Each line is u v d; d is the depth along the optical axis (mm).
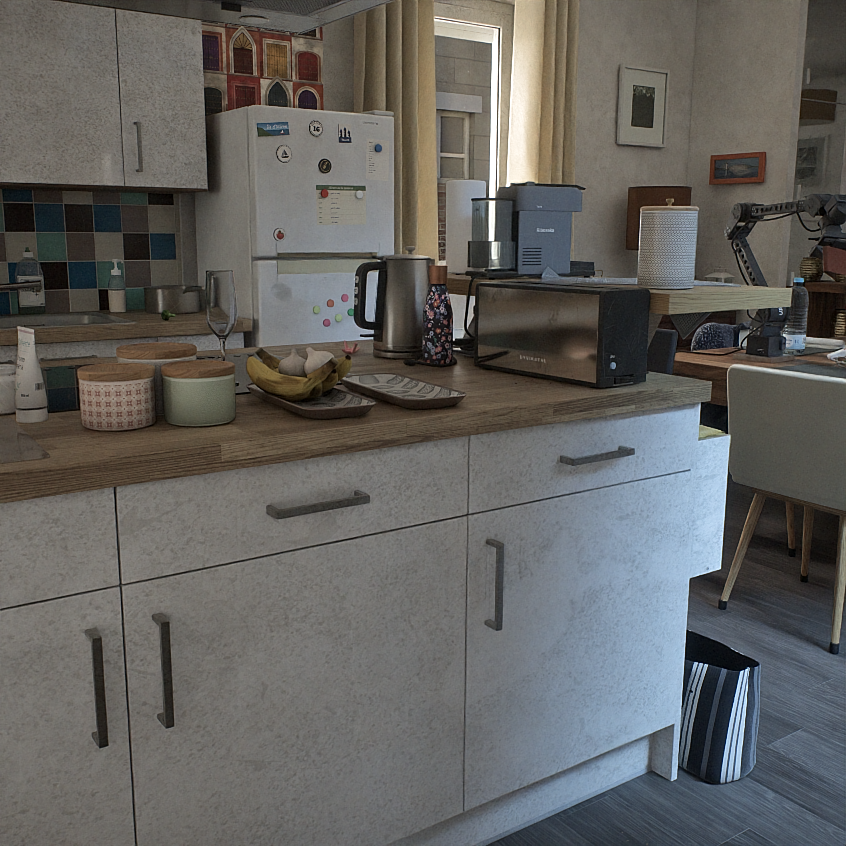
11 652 1239
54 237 3398
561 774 1984
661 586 1976
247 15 1989
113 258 3528
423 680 1648
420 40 3924
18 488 1189
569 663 1854
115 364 1485
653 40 4911
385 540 1553
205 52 3583
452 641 1672
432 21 3859
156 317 3266
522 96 4283
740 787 2090
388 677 1603
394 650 1601
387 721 1617
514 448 1681
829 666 2677
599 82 4748
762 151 4816
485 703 1742
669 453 1922
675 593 2007
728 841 1904
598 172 4843
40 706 1272
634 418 1846
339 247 3366
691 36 5063
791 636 2875
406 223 4002
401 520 1565
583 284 2122
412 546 1587
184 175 3281
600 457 1757
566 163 4430
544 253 2382
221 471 1343
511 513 1702
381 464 1524
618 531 1873
